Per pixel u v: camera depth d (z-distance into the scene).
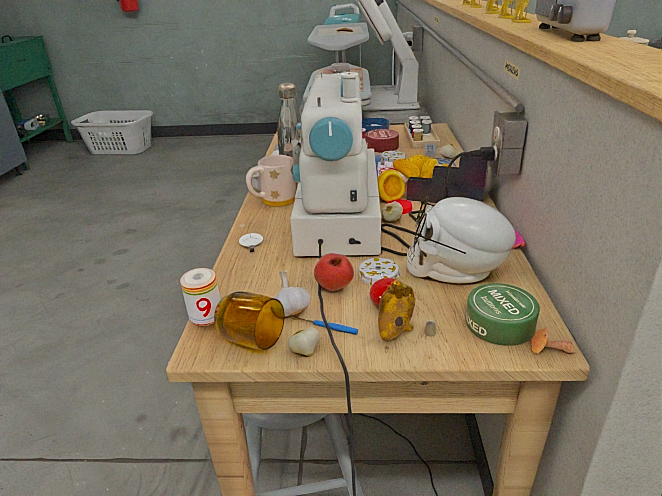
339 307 0.812
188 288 0.717
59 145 4.237
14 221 2.932
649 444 0.677
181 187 3.286
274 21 3.824
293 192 1.174
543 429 0.763
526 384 0.716
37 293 2.246
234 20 3.831
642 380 0.619
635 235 0.578
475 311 0.720
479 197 1.103
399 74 2.091
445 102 1.798
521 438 0.775
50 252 2.579
